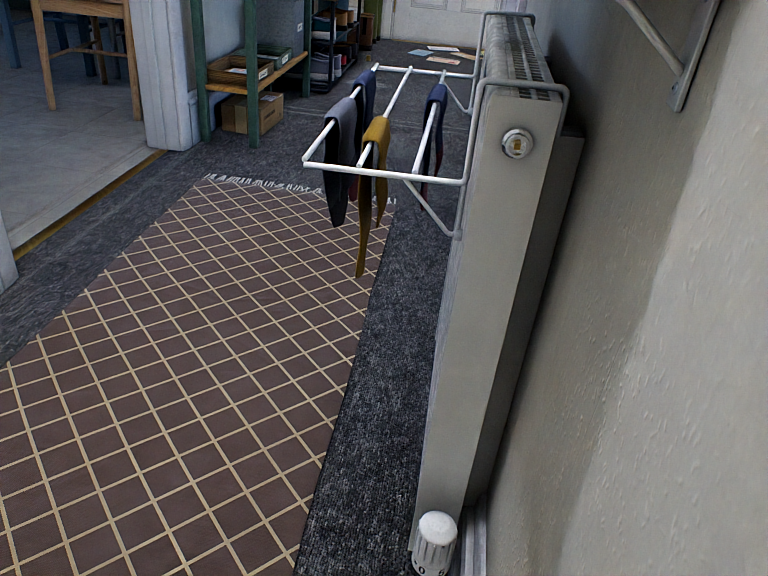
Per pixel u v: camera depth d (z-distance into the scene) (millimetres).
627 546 279
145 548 852
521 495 538
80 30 2805
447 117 2788
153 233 1630
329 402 1129
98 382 1128
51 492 918
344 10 3234
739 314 212
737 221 224
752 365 198
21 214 1673
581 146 506
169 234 1633
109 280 1421
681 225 275
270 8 2533
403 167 2202
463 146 2455
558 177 524
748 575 183
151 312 1327
